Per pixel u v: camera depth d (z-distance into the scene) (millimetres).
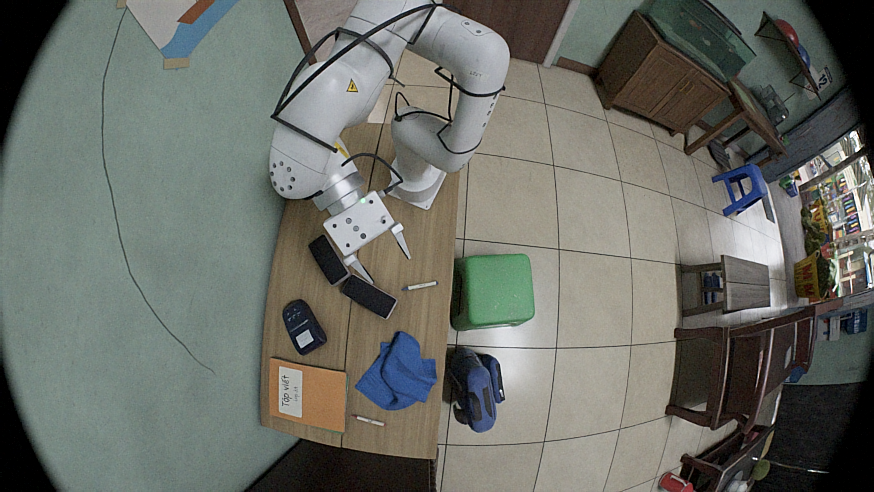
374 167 722
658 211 1365
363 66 237
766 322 547
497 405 1103
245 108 442
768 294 844
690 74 910
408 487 616
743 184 1543
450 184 718
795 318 374
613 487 978
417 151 461
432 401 595
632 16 954
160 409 243
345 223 354
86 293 134
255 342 585
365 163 723
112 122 142
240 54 362
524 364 1149
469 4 1189
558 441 1062
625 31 1076
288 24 473
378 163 725
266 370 587
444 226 691
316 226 678
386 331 629
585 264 1265
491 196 1322
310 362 601
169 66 206
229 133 415
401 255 671
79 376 94
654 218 1351
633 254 1291
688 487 716
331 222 347
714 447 985
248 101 444
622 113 1535
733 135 1467
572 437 1066
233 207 477
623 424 1077
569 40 1343
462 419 773
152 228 264
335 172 315
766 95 681
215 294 437
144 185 235
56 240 80
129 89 150
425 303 647
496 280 960
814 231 1333
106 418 120
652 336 1190
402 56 1542
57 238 82
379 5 193
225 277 470
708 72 834
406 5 199
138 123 191
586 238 1296
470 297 943
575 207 1332
